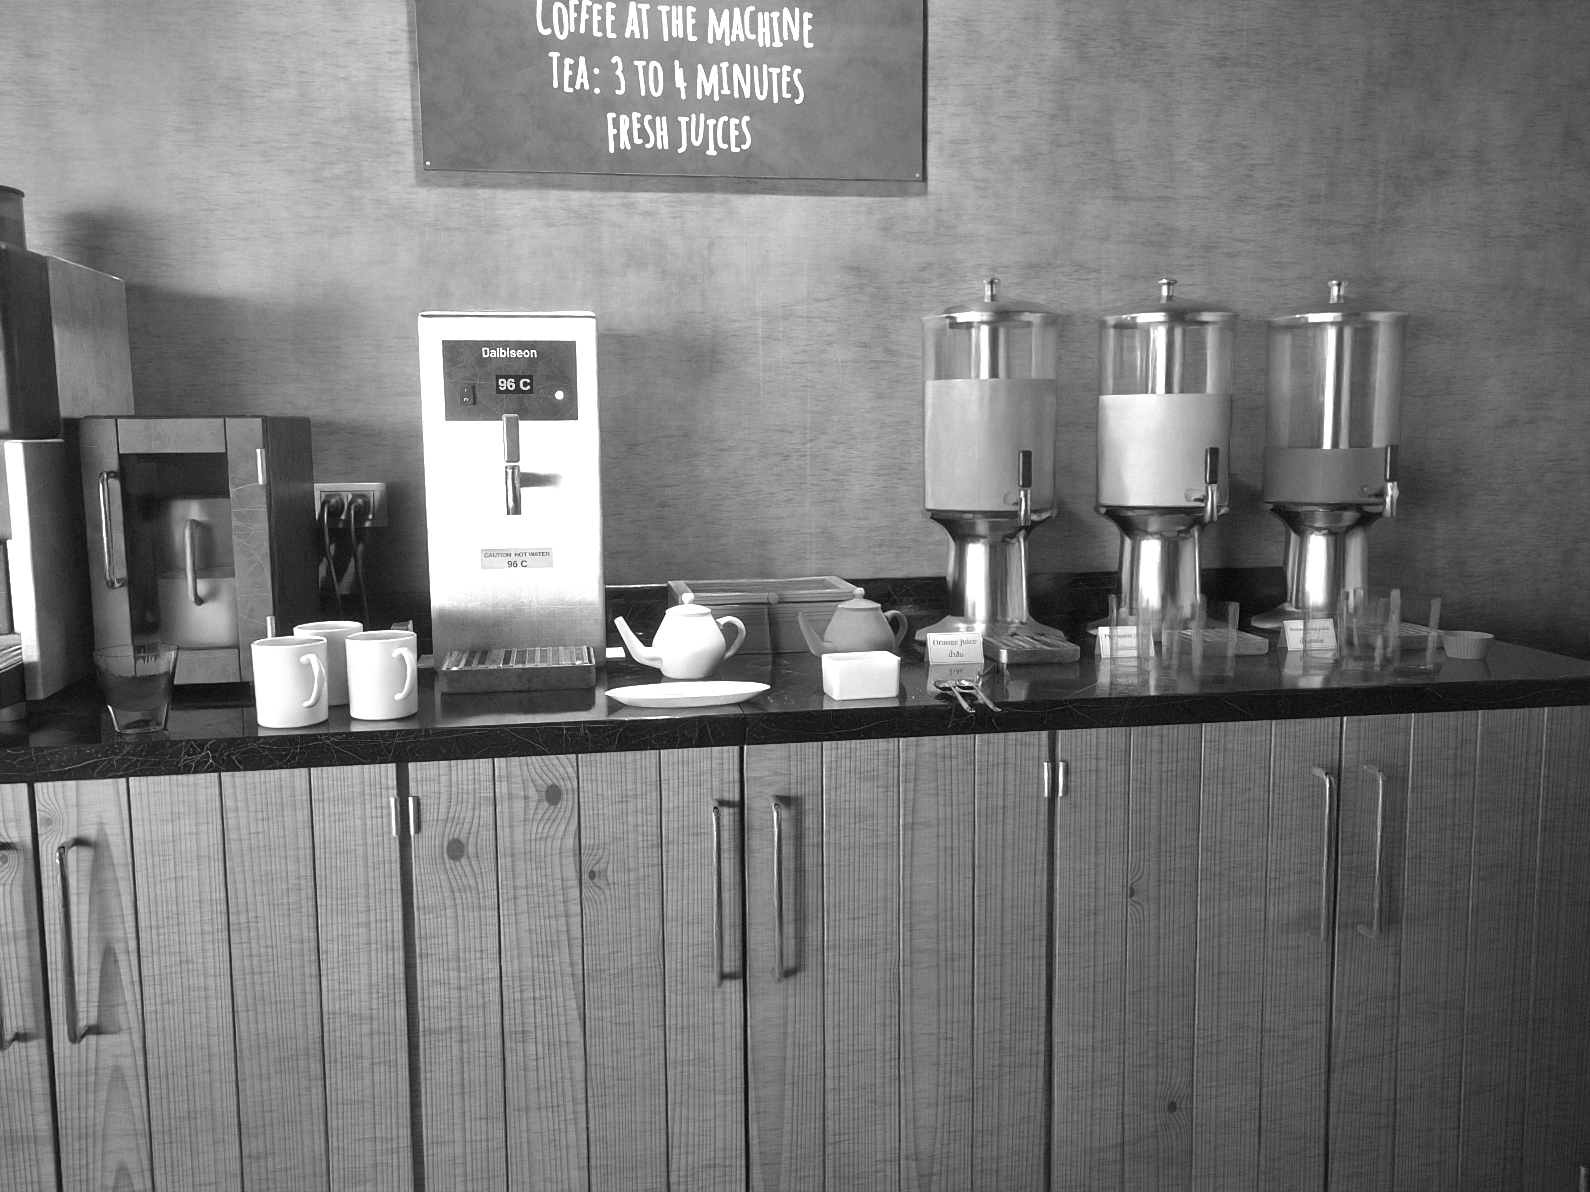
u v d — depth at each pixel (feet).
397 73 6.964
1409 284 8.051
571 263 7.221
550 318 6.158
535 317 6.147
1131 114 7.642
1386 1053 6.149
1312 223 7.902
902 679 6.033
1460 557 8.325
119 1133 5.237
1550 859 6.171
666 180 7.253
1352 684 5.834
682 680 6.059
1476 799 6.072
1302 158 7.844
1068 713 5.588
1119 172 7.670
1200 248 7.806
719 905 5.392
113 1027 5.185
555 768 5.351
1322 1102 6.124
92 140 6.766
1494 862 6.125
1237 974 5.975
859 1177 5.785
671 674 6.091
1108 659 6.493
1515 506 8.346
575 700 5.641
